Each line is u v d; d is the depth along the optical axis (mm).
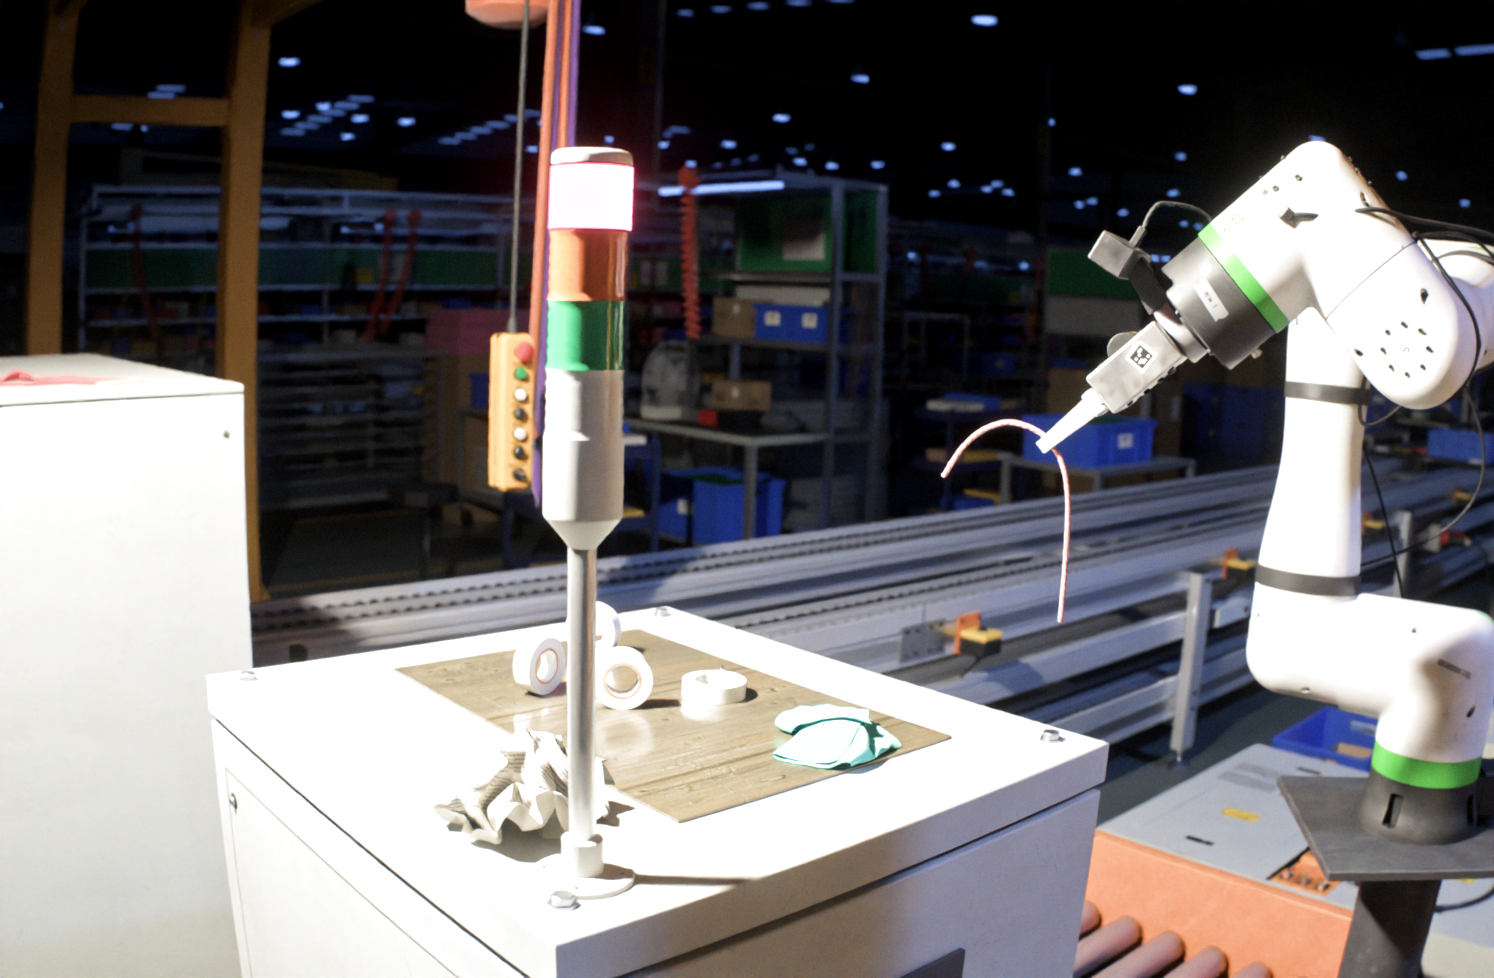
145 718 1719
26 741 1594
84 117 4745
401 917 920
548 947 758
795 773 1056
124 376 1896
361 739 1089
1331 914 1967
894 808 991
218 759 1233
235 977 1846
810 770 1063
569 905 800
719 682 1277
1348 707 1311
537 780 912
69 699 1636
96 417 1625
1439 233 938
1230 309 952
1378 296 889
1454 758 1216
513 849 888
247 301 5354
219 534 1772
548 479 796
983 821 1028
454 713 1177
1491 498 8389
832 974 929
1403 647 1248
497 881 834
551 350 786
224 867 1823
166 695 1739
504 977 806
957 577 3410
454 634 2896
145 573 1700
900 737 1150
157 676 1727
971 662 4179
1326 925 1974
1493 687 1220
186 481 1728
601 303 773
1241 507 5370
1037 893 1104
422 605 2897
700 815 964
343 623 2717
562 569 3319
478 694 1228
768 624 2877
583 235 766
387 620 2777
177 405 1705
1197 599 3842
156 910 1748
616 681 1293
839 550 3729
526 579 3207
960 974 1033
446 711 1181
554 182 772
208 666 1781
